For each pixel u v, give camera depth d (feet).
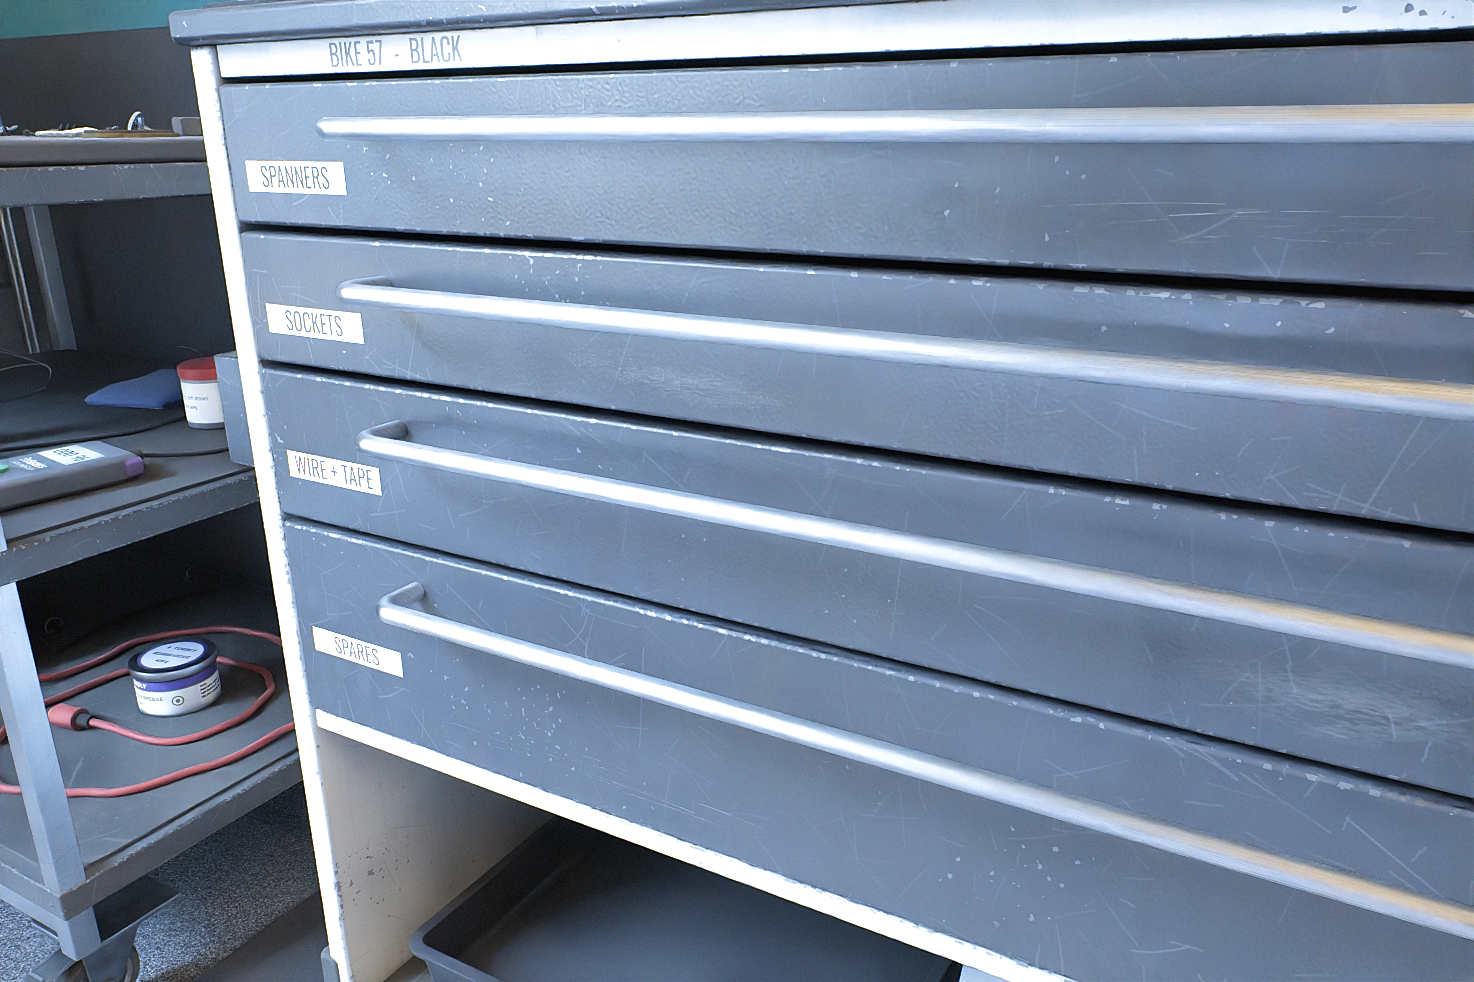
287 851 4.395
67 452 3.466
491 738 2.300
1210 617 1.357
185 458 3.726
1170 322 1.400
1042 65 1.389
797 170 1.595
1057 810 1.534
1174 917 1.635
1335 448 1.347
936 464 1.642
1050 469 1.534
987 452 1.573
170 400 4.375
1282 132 1.168
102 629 4.933
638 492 1.751
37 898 3.314
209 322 5.277
